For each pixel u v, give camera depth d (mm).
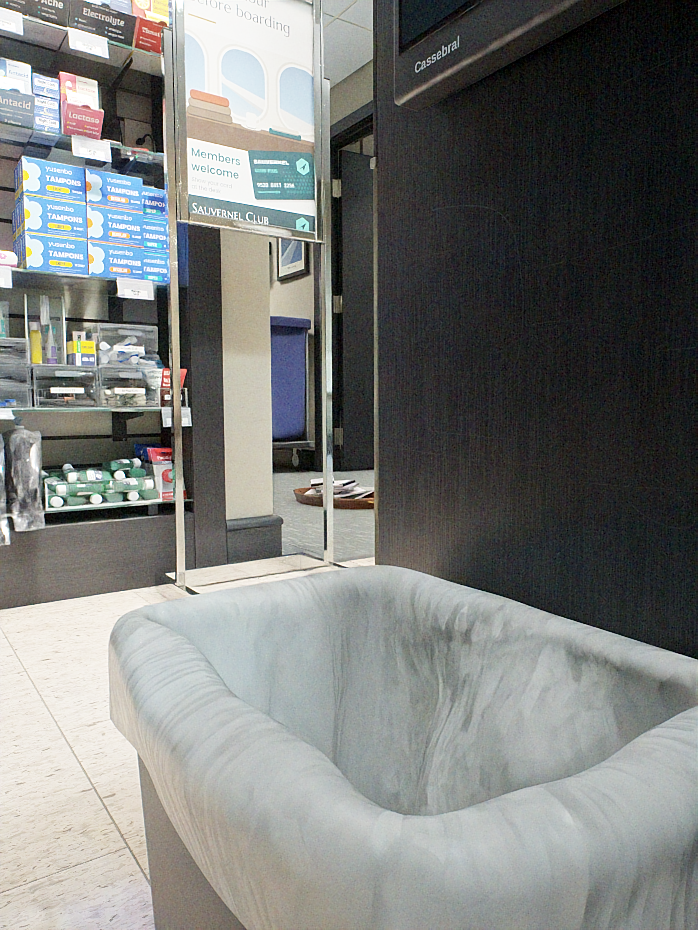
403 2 483
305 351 4828
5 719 991
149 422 1924
